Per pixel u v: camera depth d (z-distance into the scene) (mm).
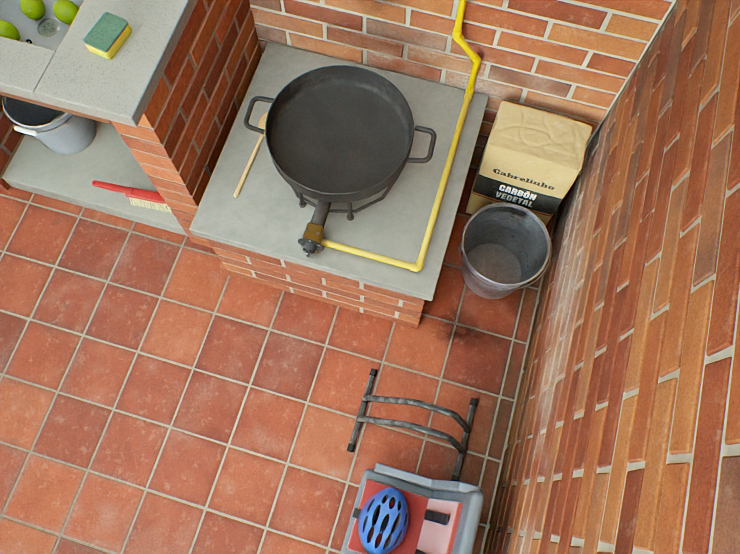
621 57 1703
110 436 2091
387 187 1891
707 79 1134
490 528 1974
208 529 1997
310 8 1868
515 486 1767
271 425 2100
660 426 921
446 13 1731
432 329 2203
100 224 2337
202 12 1635
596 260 1564
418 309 1986
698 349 869
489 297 2217
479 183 2121
